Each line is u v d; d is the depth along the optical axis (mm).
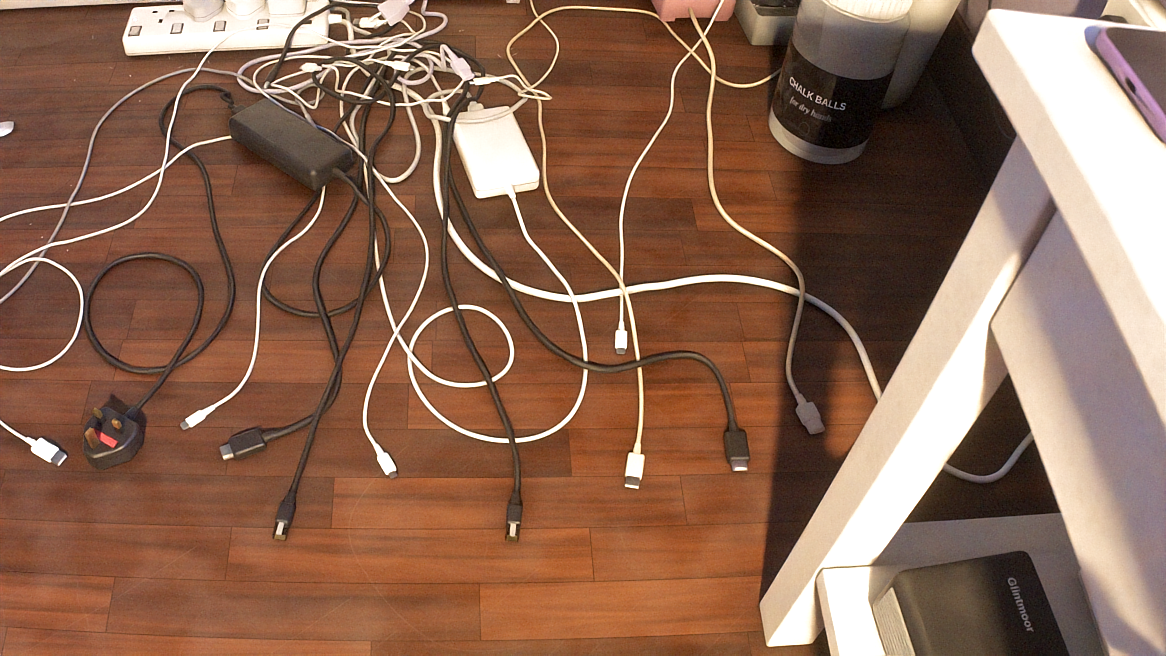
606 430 916
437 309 998
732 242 1077
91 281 1000
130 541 818
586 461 894
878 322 1015
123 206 1070
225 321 970
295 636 775
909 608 597
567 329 989
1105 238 328
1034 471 903
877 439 587
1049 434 412
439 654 773
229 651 763
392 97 1172
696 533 852
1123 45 374
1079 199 343
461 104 1133
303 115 1179
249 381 931
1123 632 350
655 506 868
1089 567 376
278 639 773
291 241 1041
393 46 1228
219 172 1110
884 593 627
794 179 1148
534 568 825
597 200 1108
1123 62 368
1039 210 413
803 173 1156
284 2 1232
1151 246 314
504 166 1091
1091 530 377
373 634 781
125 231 1046
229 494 854
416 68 1235
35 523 822
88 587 788
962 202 1142
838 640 637
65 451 870
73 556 805
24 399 903
